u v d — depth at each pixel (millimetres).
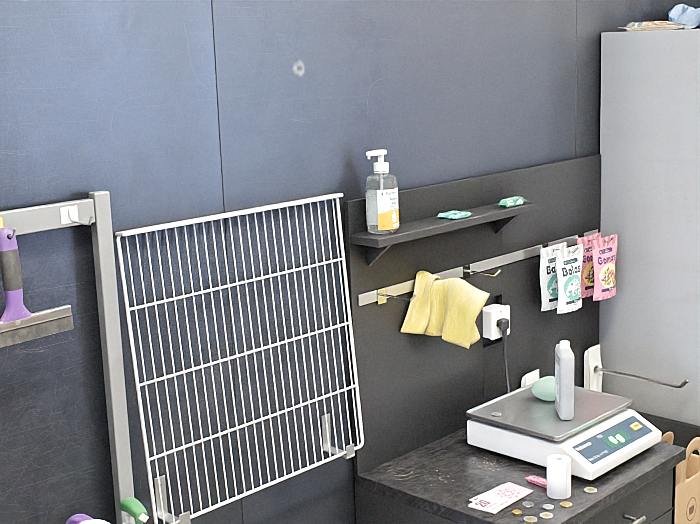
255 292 2140
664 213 2901
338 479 2412
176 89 1972
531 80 2750
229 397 2153
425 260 2507
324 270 2274
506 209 2574
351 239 2312
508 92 2687
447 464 2469
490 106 2642
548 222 2849
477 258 2647
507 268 2742
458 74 2541
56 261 1838
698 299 2875
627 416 2537
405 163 2445
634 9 3062
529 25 2716
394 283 2439
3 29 1720
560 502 2251
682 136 2827
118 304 1938
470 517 2208
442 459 2499
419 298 2492
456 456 2514
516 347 2813
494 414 2508
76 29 1812
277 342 2187
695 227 2845
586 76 2928
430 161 2506
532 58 2742
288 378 2263
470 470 2431
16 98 1750
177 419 2066
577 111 2917
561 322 2952
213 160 2053
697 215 2835
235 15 2048
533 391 2591
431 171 2513
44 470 1871
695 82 2776
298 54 2174
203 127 2026
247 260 2143
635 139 2924
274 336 2220
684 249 2878
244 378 2175
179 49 1966
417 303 2491
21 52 1747
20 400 1821
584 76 2921
